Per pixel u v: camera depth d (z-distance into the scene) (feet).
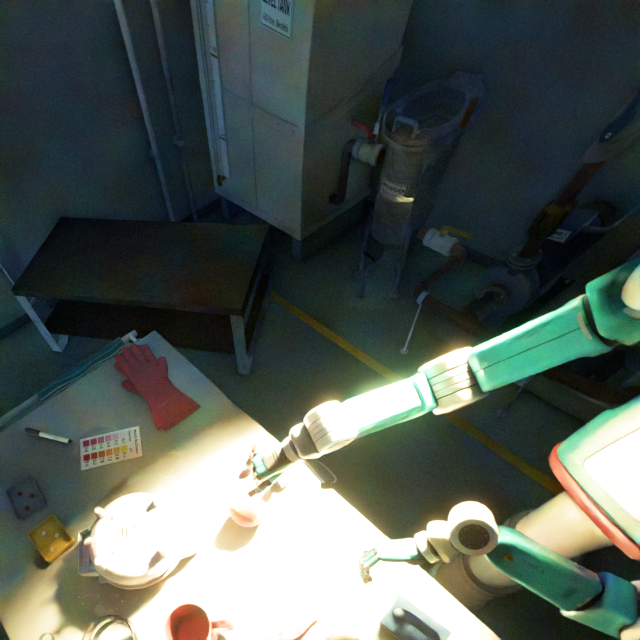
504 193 6.978
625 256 6.547
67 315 7.610
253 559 2.721
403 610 2.332
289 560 2.694
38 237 7.536
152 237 6.942
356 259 8.302
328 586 2.590
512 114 6.548
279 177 7.285
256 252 6.466
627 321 1.522
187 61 7.529
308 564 2.670
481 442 6.105
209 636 2.249
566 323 1.613
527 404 6.331
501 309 6.102
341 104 6.533
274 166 7.219
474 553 1.773
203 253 6.593
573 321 1.598
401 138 5.632
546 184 6.621
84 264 6.785
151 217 8.743
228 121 7.458
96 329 7.350
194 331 7.080
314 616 2.490
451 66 6.800
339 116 6.636
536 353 1.690
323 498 2.875
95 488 3.104
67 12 6.446
